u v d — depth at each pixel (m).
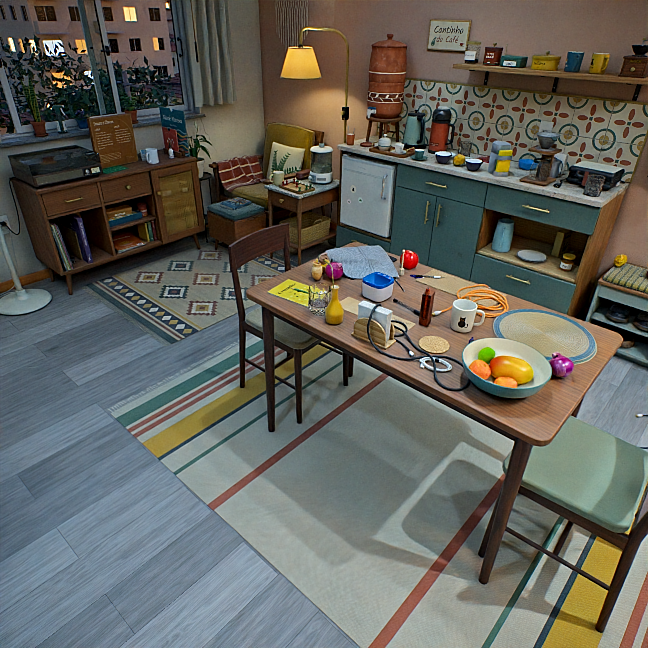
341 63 3.777
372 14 3.455
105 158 3.380
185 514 1.950
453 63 3.212
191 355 2.846
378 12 3.420
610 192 2.649
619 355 2.888
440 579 1.736
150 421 2.380
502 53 2.993
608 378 2.720
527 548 1.842
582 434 1.697
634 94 2.632
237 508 1.972
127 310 3.251
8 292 3.442
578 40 2.711
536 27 2.821
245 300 3.385
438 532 1.893
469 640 1.568
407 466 2.167
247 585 1.712
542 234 3.236
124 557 1.793
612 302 3.041
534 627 1.605
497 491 2.060
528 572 1.763
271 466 2.156
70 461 2.169
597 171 2.657
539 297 2.950
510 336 1.675
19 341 2.941
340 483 2.083
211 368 2.739
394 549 1.831
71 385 2.605
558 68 2.800
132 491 2.039
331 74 3.877
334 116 4.015
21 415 2.409
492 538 1.599
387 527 1.909
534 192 2.716
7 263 3.147
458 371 1.519
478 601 1.673
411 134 3.365
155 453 2.210
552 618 1.629
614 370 2.782
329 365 2.777
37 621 1.602
